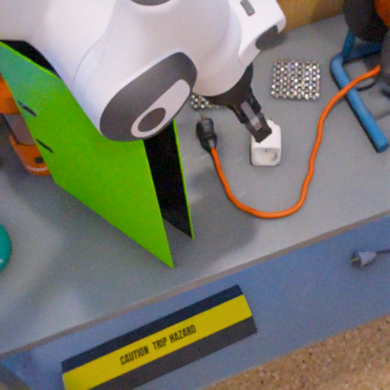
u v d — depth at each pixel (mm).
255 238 851
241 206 874
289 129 961
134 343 1299
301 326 1302
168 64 467
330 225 851
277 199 886
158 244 802
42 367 1308
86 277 843
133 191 716
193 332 1300
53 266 858
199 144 962
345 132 946
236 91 610
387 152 915
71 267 854
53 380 1288
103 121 482
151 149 729
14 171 969
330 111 974
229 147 952
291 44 1075
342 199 874
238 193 899
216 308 1327
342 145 931
